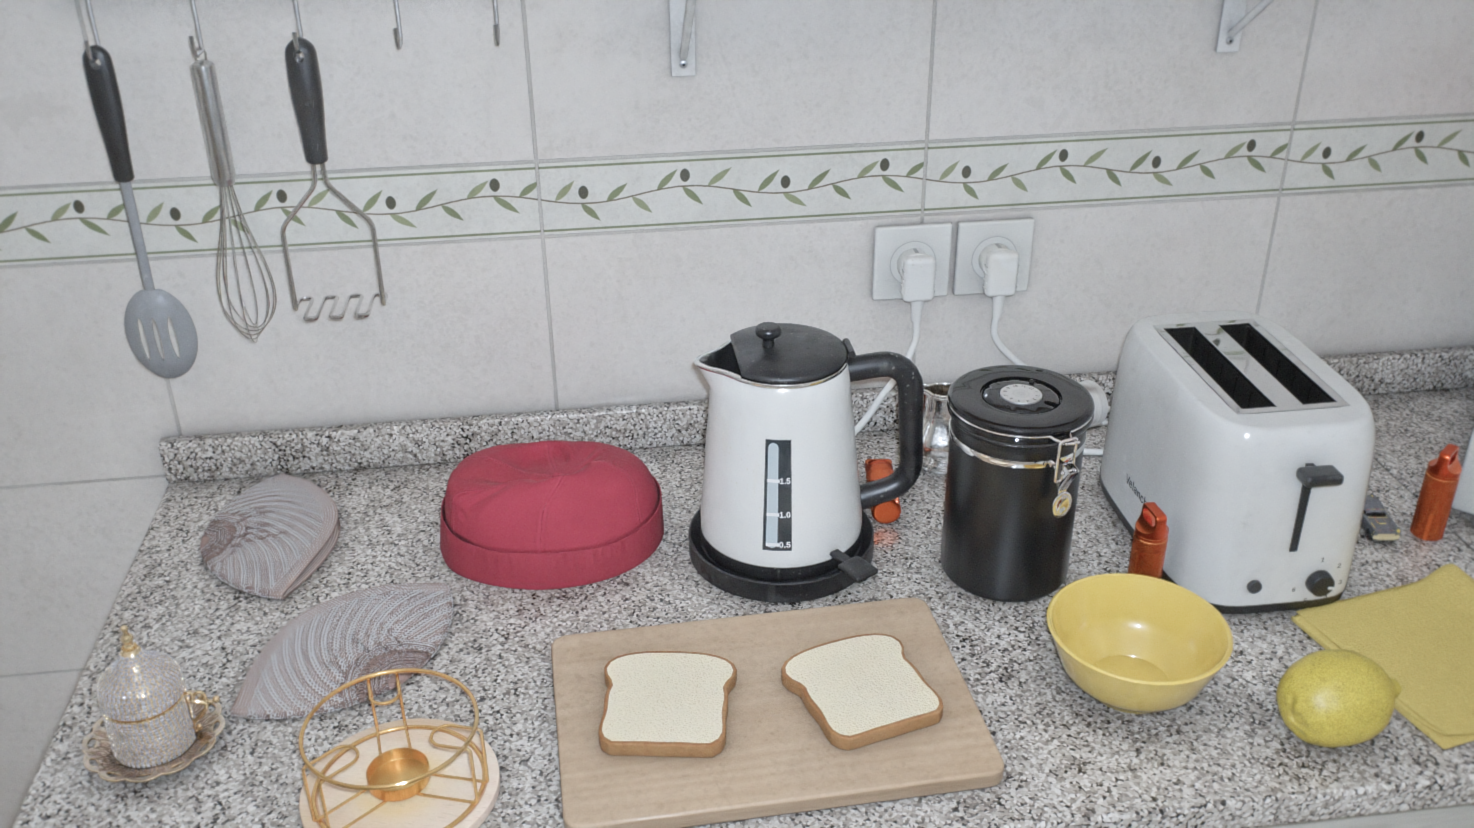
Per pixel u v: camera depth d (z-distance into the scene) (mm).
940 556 1294
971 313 1489
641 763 1040
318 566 1302
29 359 1374
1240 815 1025
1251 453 1141
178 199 1316
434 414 1463
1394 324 1568
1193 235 1479
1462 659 1154
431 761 1055
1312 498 1162
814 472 1206
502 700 1130
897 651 1136
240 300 1374
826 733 1059
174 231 1331
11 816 1649
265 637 1208
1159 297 1511
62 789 1044
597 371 1464
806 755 1046
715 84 1331
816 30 1318
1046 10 1338
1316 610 1215
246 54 1260
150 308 1292
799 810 1011
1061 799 1024
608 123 1335
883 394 1457
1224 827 1029
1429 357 1575
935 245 1435
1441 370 1586
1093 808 1015
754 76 1332
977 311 1489
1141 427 1284
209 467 1439
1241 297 1524
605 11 1284
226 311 1316
